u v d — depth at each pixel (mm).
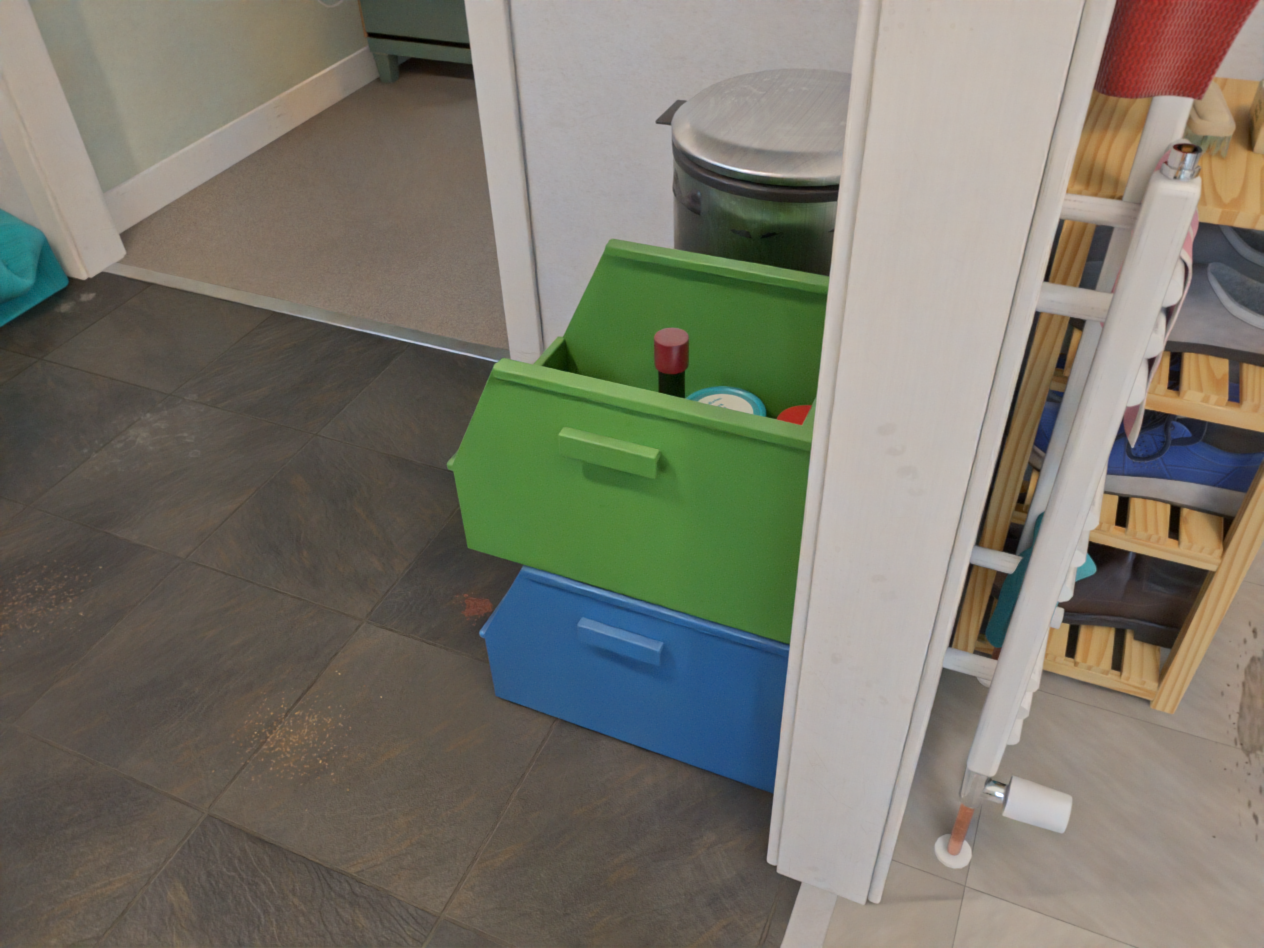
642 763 1266
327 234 2363
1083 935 1086
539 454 1023
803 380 1158
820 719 951
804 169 1080
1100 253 1161
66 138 2115
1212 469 1135
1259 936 1077
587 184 1582
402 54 2995
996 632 1174
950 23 544
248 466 1735
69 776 1284
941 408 692
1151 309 679
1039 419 1110
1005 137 568
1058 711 1300
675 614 1087
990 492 1613
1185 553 1138
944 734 1281
